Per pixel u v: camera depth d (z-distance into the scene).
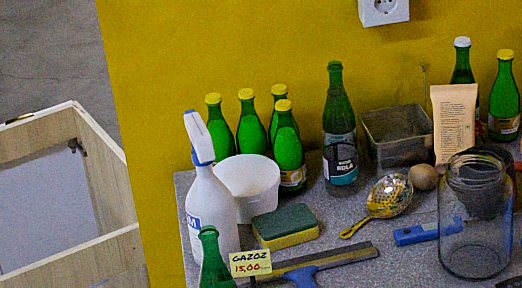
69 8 4.750
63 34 4.515
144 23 1.780
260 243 1.689
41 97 4.039
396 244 1.662
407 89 1.911
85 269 2.310
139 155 1.909
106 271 2.341
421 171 1.762
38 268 2.248
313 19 1.816
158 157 1.917
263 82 1.866
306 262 1.628
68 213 2.841
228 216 1.614
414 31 1.853
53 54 4.355
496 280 1.562
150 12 1.771
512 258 1.601
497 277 1.567
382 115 1.884
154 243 2.012
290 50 1.841
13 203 2.744
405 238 1.648
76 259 2.287
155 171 1.931
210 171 1.592
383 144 1.779
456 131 1.748
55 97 4.026
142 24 1.780
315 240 1.693
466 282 1.565
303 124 1.920
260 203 1.725
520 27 1.876
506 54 1.804
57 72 4.208
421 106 1.933
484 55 1.896
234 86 1.863
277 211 1.717
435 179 1.764
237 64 1.842
